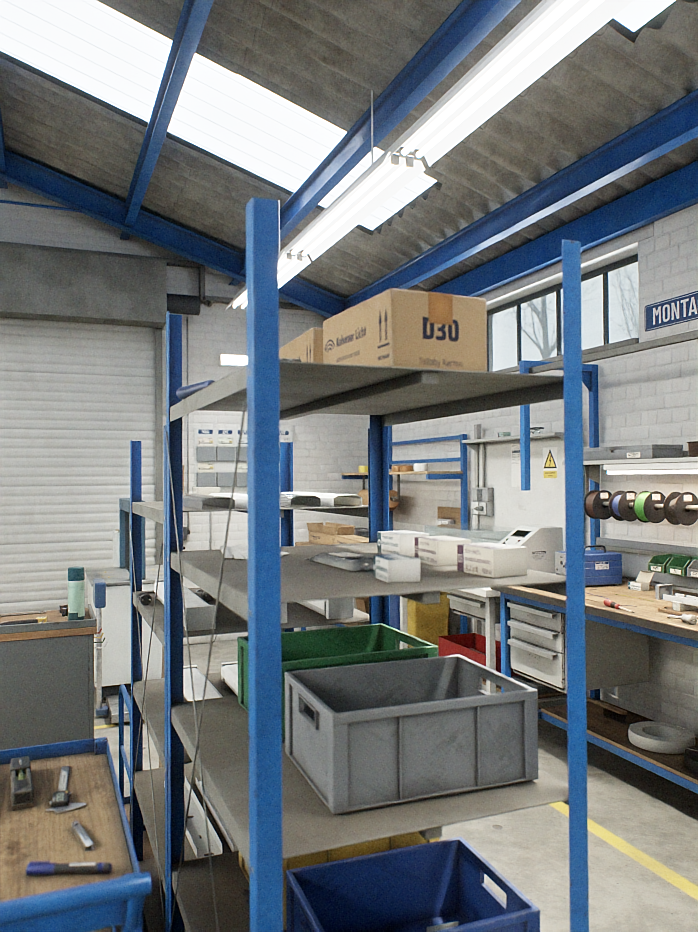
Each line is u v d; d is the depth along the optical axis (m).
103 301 6.143
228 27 3.703
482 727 1.345
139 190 5.428
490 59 2.537
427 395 1.600
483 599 4.246
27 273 5.929
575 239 4.449
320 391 1.510
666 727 3.643
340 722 1.244
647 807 3.339
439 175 4.504
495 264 5.237
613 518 4.256
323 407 1.652
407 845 1.711
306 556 1.742
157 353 6.560
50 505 6.244
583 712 1.319
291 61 3.827
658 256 3.943
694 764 3.199
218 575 1.416
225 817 1.295
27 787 1.460
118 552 5.879
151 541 6.535
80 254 6.081
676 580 3.734
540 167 4.136
